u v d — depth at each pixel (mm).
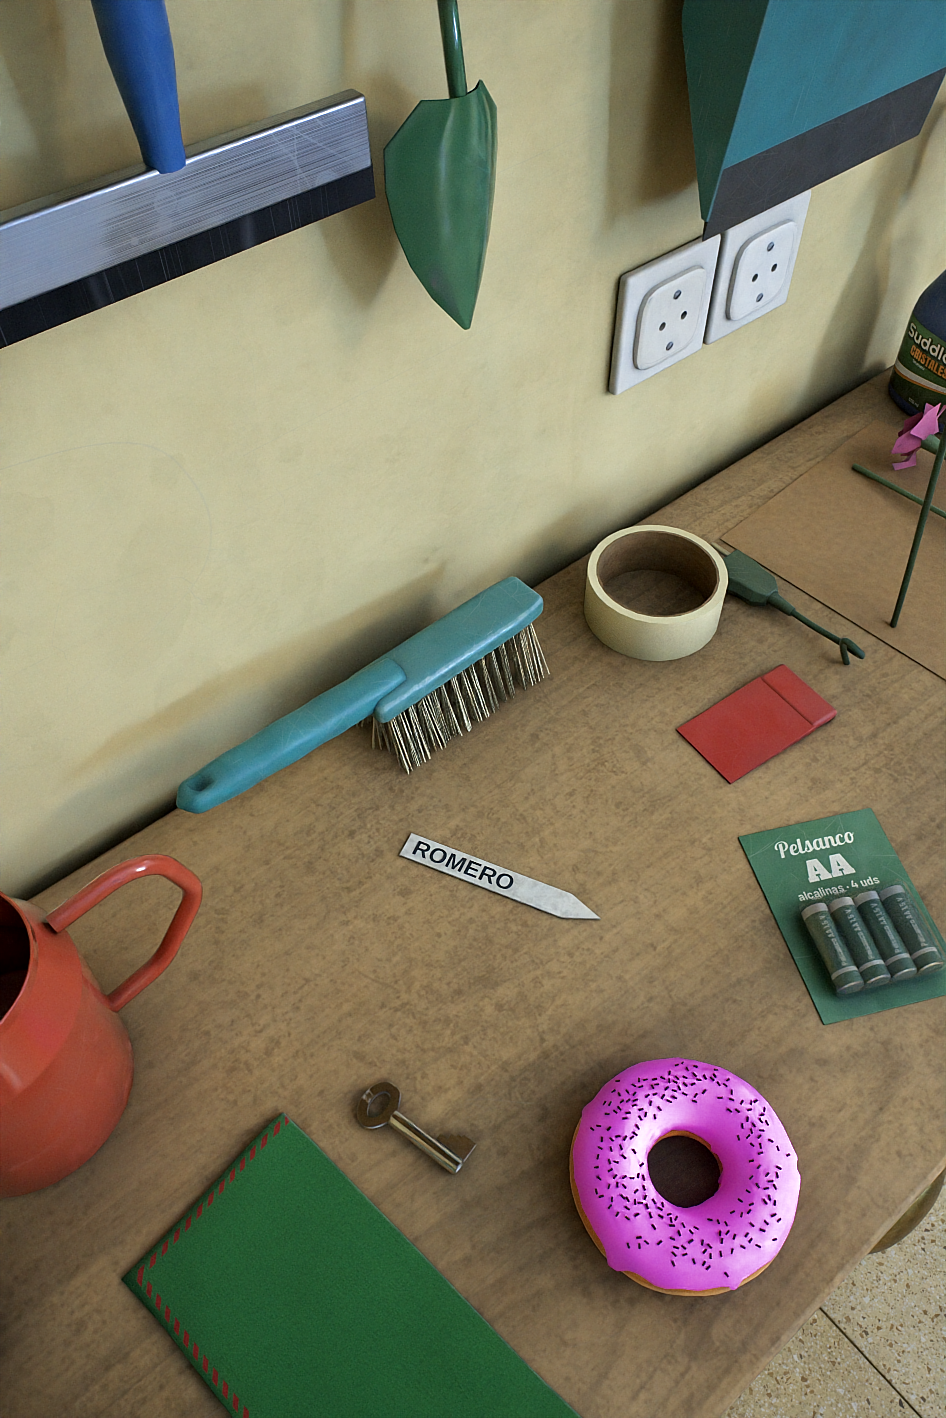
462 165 475
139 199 395
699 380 792
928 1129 553
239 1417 475
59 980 481
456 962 608
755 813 668
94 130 415
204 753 682
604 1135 517
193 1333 495
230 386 527
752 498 841
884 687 728
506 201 569
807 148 616
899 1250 1314
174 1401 482
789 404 902
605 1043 580
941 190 852
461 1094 564
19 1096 466
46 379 463
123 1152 547
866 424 896
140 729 631
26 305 394
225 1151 547
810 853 649
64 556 524
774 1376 1235
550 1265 515
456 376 624
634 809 669
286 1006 593
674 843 655
